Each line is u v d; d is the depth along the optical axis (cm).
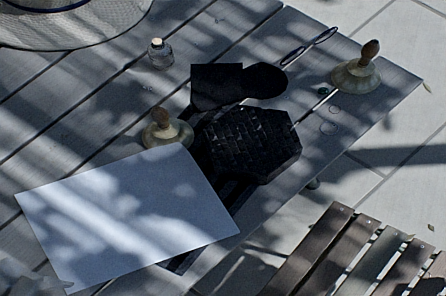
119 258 106.6
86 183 111.3
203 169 111.7
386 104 116.2
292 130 105.1
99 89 119.1
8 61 119.8
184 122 113.9
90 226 108.2
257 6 123.5
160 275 105.8
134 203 109.6
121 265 106.3
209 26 122.0
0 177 111.9
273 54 119.9
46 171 112.2
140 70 118.9
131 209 109.2
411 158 189.8
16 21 121.1
